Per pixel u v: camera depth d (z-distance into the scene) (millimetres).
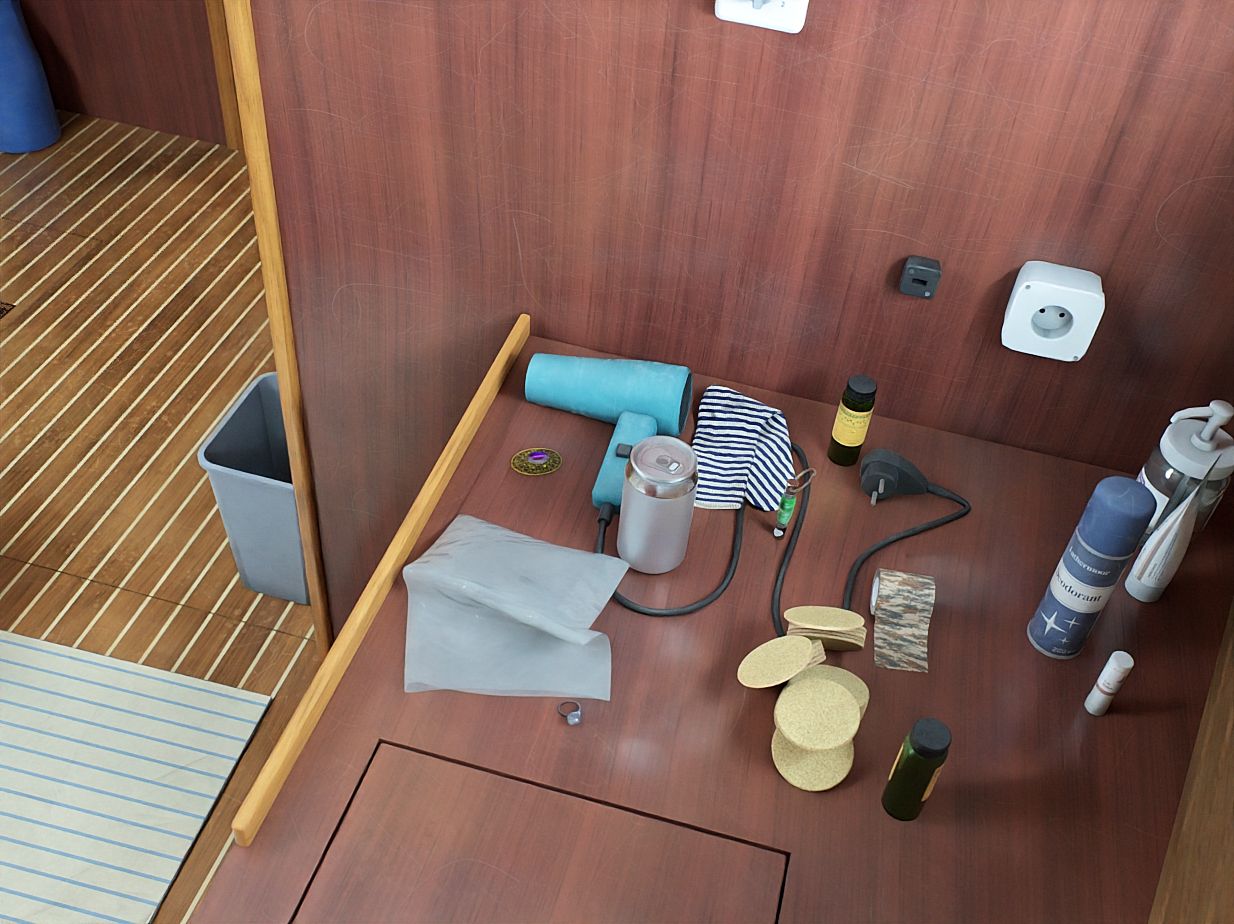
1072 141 1093
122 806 1708
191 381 2385
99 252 2667
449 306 1399
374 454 1594
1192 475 1151
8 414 2271
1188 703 1085
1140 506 992
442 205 1310
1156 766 1032
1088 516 1016
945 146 1126
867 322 1272
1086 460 1317
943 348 1269
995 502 1255
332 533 1724
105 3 2858
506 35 1164
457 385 1477
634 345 1369
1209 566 1215
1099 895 939
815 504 1229
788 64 1113
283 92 1268
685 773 986
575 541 1162
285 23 1215
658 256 1283
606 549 1158
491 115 1224
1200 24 1003
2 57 2784
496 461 1233
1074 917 924
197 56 2890
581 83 1177
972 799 992
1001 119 1097
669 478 1064
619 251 1292
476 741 990
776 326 1304
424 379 1484
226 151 3022
